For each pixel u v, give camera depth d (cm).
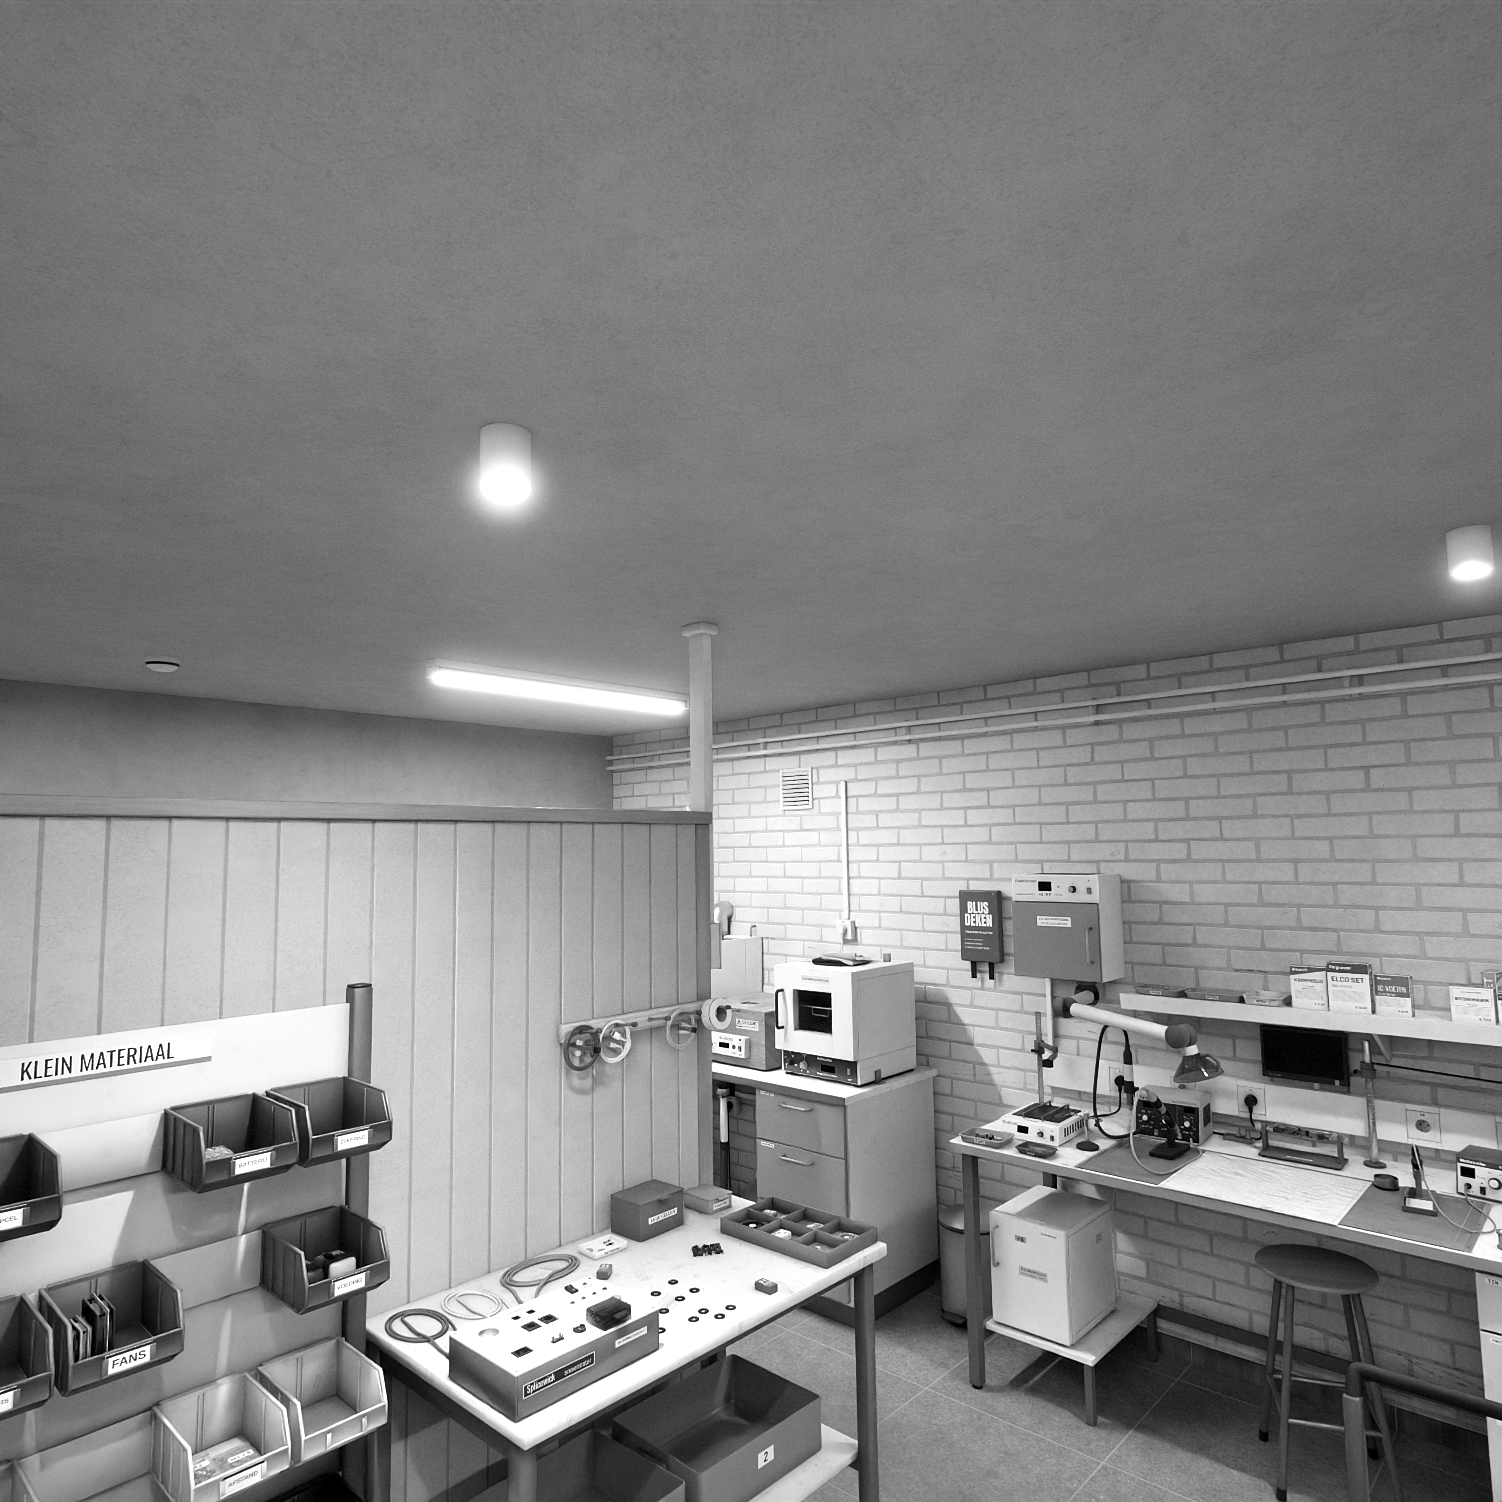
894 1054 399.0
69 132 90.8
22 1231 138.6
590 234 106.9
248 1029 179.0
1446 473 180.4
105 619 275.6
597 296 118.9
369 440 159.2
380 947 208.4
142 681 373.0
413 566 229.2
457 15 78.7
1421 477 182.2
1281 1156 305.9
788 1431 223.3
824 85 86.5
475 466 170.5
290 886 195.6
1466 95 88.8
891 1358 344.9
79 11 77.8
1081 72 85.5
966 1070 405.8
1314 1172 292.9
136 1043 165.8
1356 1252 309.3
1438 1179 286.6
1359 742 316.9
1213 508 197.5
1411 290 120.1
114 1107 162.9
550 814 241.1
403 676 370.6
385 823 211.2
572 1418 165.9
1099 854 372.8
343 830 204.5
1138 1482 276.0
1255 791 336.8
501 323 124.6
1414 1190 272.6
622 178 98.1
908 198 101.7
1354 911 315.0
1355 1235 250.1
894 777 438.8
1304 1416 306.5
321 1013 188.9
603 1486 217.1
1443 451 170.2
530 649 324.7
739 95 87.5
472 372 137.2
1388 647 312.9
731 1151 492.5
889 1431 301.8
